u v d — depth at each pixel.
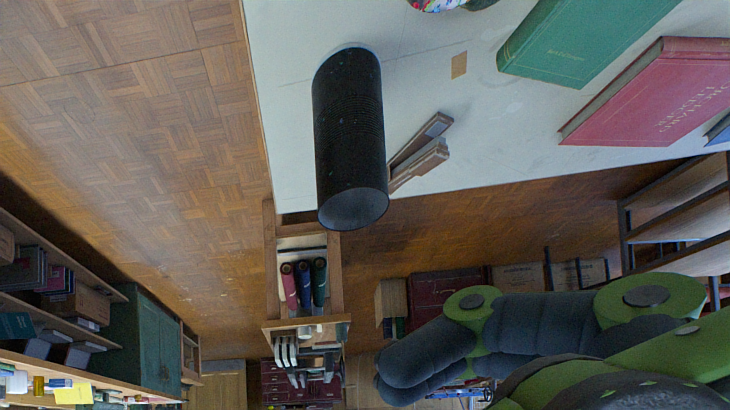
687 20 0.480
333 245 1.854
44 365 1.766
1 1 1.047
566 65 0.494
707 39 0.498
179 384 3.593
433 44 0.486
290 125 0.598
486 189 1.927
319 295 2.482
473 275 2.835
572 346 0.083
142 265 2.593
